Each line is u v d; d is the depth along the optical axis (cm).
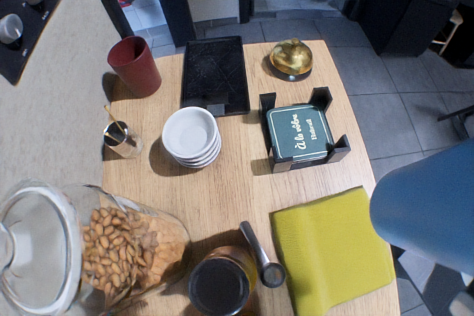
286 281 28.9
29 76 19.4
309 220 31.5
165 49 163.1
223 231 32.0
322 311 25.6
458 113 120.0
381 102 145.4
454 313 6.5
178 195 33.8
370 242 30.2
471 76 160.2
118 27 41.9
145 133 37.4
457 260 6.0
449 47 158.3
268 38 165.5
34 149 20.4
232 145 36.6
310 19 175.0
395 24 129.8
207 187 34.2
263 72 41.7
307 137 35.2
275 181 34.5
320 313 25.4
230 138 37.0
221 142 36.7
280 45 38.4
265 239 31.6
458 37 143.9
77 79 29.6
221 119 38.2
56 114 24.8
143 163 35.6
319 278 27.8
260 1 184.0
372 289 27.7
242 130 37.5
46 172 22.2
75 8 27.2
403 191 10.2
